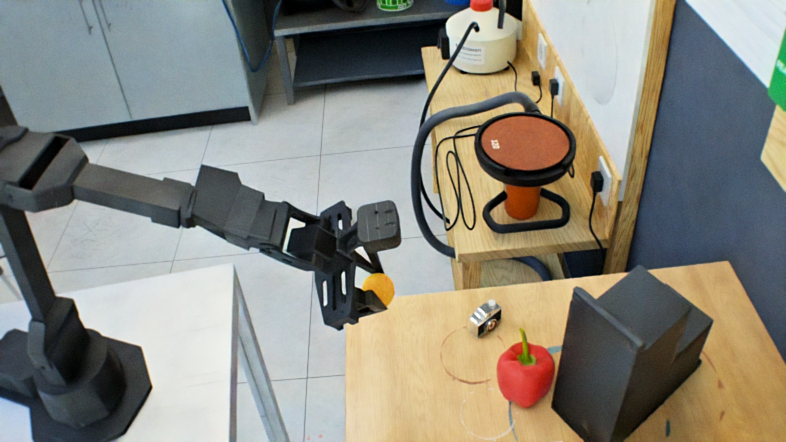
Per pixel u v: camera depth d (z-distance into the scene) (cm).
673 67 124.1
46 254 265.3
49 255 264.7
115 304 111.9
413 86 339.5
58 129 316.4
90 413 91.6
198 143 317.5
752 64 94.8
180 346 103.8
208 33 290.6
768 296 95.7
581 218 162.4
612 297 75.9
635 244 155.3
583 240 156.5
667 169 132.2
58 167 68.4
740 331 96.3
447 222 228.0
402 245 251.6
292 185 285.4
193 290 113.1
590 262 196.0
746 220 101.0
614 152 148.8
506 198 161.7
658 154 136.3
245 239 68.7
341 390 204.8
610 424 78.5
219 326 106.4
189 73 302.5
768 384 88.8
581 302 74.0
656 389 82.1
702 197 116.8
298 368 212.5
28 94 302.9
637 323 72.8
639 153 140.8
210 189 69.8
